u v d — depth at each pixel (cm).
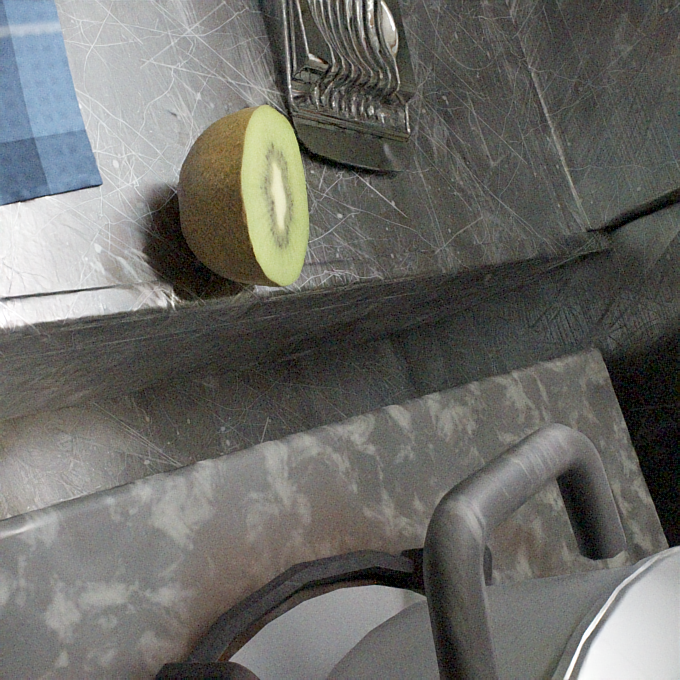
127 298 27.1
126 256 28.0
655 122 44.4
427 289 41.7
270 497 28.2
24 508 41.1
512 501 17.8
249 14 35.2
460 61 44.6
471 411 36.0
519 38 49.4
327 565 27.8
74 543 23.5
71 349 29.3
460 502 17.2
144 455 46.0
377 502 31.2
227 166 26.3
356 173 36.6
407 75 38.2
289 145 29.5
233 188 26.1
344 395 56.7
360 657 21.9
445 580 16.6
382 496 31.4
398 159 38.2
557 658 17.0
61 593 22.9
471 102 44.1
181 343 35.0
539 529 36.7
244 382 51.7
